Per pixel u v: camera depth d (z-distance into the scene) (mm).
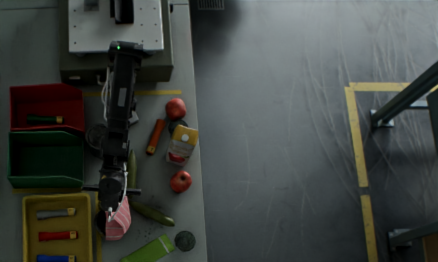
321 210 2383
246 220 2375
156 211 1527
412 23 2576
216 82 2508
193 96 1634
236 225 2371
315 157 2433
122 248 1541
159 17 1493
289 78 2513
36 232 1547
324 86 2504
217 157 2434
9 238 1548
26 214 1536
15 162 1590
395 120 2470
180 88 1639
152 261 1531
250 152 2438
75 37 1481
